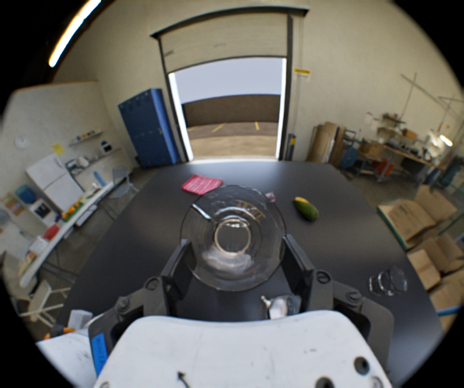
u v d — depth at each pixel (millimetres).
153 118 1989
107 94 1697
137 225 500
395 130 1459
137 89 1767
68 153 1274
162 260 373
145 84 1716
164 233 467
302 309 51
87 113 1472
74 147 1387
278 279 316
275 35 1044
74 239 1163
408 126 1293
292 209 534
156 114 1933
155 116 1961
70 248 1013
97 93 1520
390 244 303
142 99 1685
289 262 77
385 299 173
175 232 471
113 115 2132
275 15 792
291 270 72
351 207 502
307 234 426
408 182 1903
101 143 1944
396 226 861
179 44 1189
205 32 1073
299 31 937
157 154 2617
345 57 1020
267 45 1193
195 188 689
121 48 1018
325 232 420
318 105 1811
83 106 1310
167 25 813
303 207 479
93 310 180
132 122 2019
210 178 749
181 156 3036
